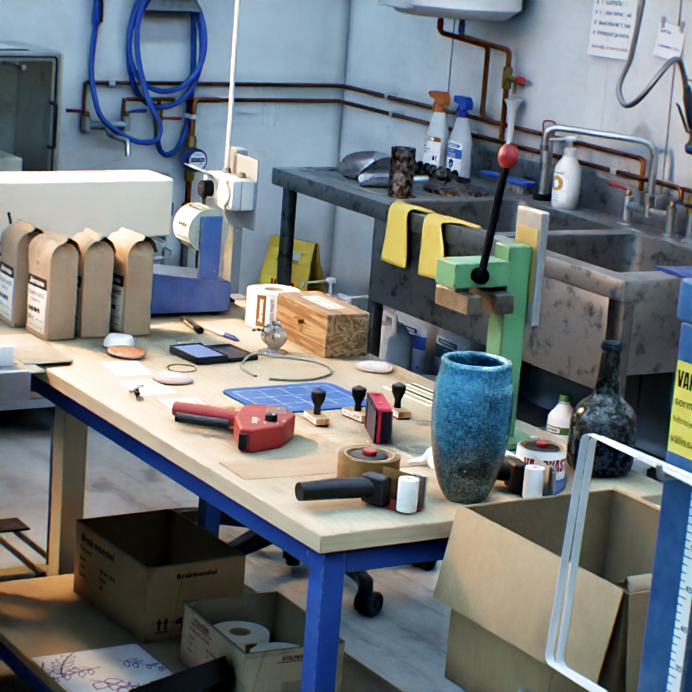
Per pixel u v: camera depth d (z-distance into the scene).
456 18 6.208
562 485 3.316
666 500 2.367
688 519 2.334
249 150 7.275
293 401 3.715
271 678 3.893
